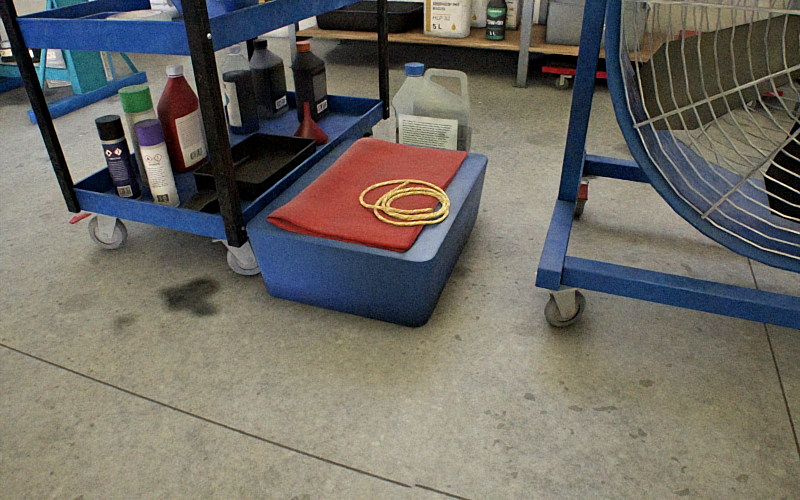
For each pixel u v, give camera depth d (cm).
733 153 171.1
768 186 95.4
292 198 110.8
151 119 108.8
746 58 84.0
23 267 119.1
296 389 88.6
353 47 299.9
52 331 100.5
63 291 111.3
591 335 98.8
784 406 83.3
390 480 74.2
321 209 105.1
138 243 127.4
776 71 81.9
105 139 110.1
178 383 89.5
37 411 83.9
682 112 89.7
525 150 172.3
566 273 91.9
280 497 71.9
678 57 89.3
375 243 94.9
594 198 144.4
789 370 89.9
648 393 86.7
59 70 216.7
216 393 87.8
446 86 232.8
